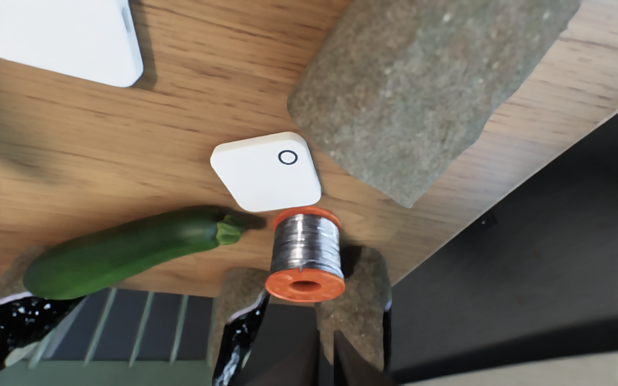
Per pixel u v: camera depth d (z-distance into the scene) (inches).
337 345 3.40
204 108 5.89
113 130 6.40
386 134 3.87
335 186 7.75
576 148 11.92
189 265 11.94
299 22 4.58
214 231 7.66
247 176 6.92
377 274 9.65
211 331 22.49
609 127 11.01
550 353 11.66
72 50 4.67
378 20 3.30
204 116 6.05
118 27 4.38
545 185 12.86
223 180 7.09
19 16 4.33
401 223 9.11
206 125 6.23
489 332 14.44
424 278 20.44
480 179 7.41
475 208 8.40
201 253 11.05
